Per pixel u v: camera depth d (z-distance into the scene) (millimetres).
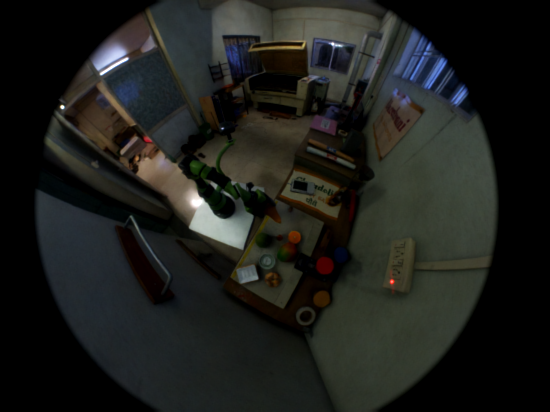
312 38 1583
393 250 278
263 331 408
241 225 785
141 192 1254
